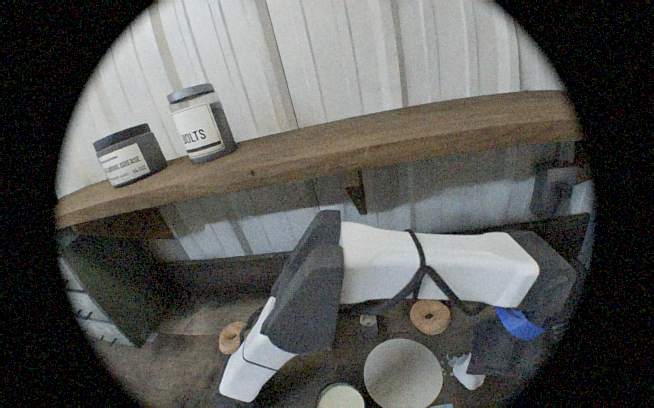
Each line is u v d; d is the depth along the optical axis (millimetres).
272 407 421
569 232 498
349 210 583
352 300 204
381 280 200
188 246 706
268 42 408
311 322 202
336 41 410
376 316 561
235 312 665
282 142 368
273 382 466
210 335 608
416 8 367
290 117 478
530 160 471
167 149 548
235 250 691
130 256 626
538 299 207
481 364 294
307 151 275
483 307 219
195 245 695
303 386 448
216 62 445
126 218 521
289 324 204
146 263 675
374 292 207
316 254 185
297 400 425
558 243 517
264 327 227
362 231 220
